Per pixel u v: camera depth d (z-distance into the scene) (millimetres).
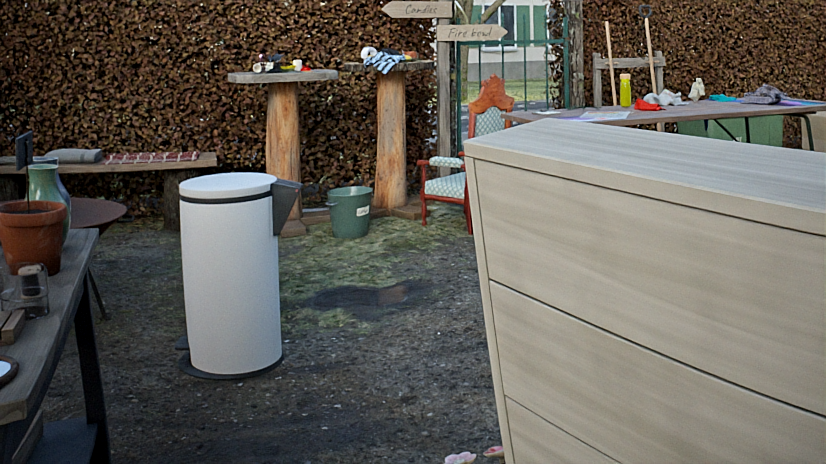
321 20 5555
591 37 6603
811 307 276
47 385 1101
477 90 17479
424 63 5109
